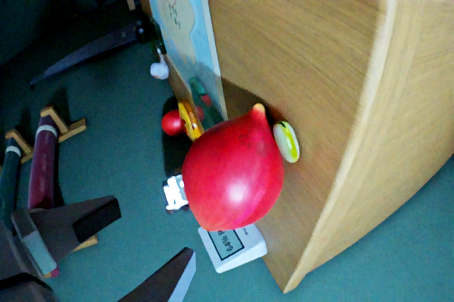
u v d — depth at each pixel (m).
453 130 0.313
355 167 0.122
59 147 0.759
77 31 1.631
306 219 0.188
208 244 0.399
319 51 0.100
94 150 0.728
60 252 0.105
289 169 0.184
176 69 0.539
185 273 0.098
